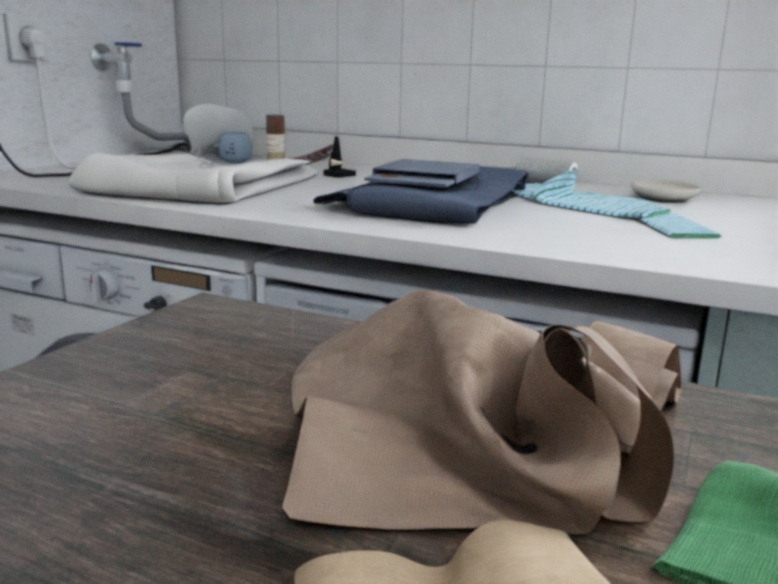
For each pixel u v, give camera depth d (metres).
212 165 1.381
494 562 0.350
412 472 0.453
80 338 1.204
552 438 0.445
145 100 1.627
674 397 0.563
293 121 1.605
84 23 1.446
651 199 1.176
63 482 0.454
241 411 0.553
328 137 1.569
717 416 0.562
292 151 1.617
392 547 0.399
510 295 0.892
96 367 0.626
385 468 0.452
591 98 1.321
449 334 0.480
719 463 0.494
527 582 0.330
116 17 1.517
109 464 0.475
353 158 1.556
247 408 0.558
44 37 1.356
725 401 0.589
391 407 0.550
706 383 0.786
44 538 0.400
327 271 0.979
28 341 1.284
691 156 1.275
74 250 1.166
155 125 1.666
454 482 0.448
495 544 0.362
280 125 1.437
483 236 0.893
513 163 1.408
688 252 0.835
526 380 0.444
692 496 0.454
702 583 0.370
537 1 1.317
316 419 0.468
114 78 1.536
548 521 0.422
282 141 1.450
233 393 0.583
